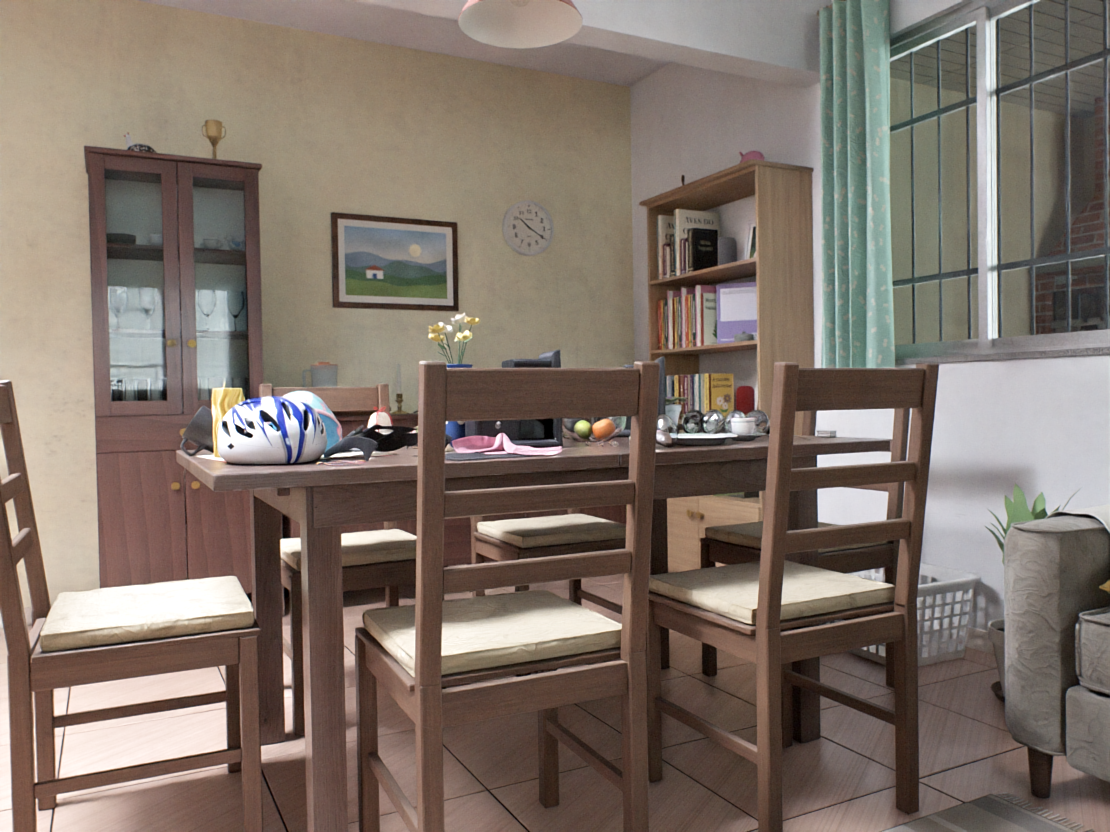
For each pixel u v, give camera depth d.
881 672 2.735
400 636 1.520
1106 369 2.557
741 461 2.083
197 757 1.692
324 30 4.012
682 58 3.271
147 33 3.703
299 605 2.296
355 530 3.672
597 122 4.717
